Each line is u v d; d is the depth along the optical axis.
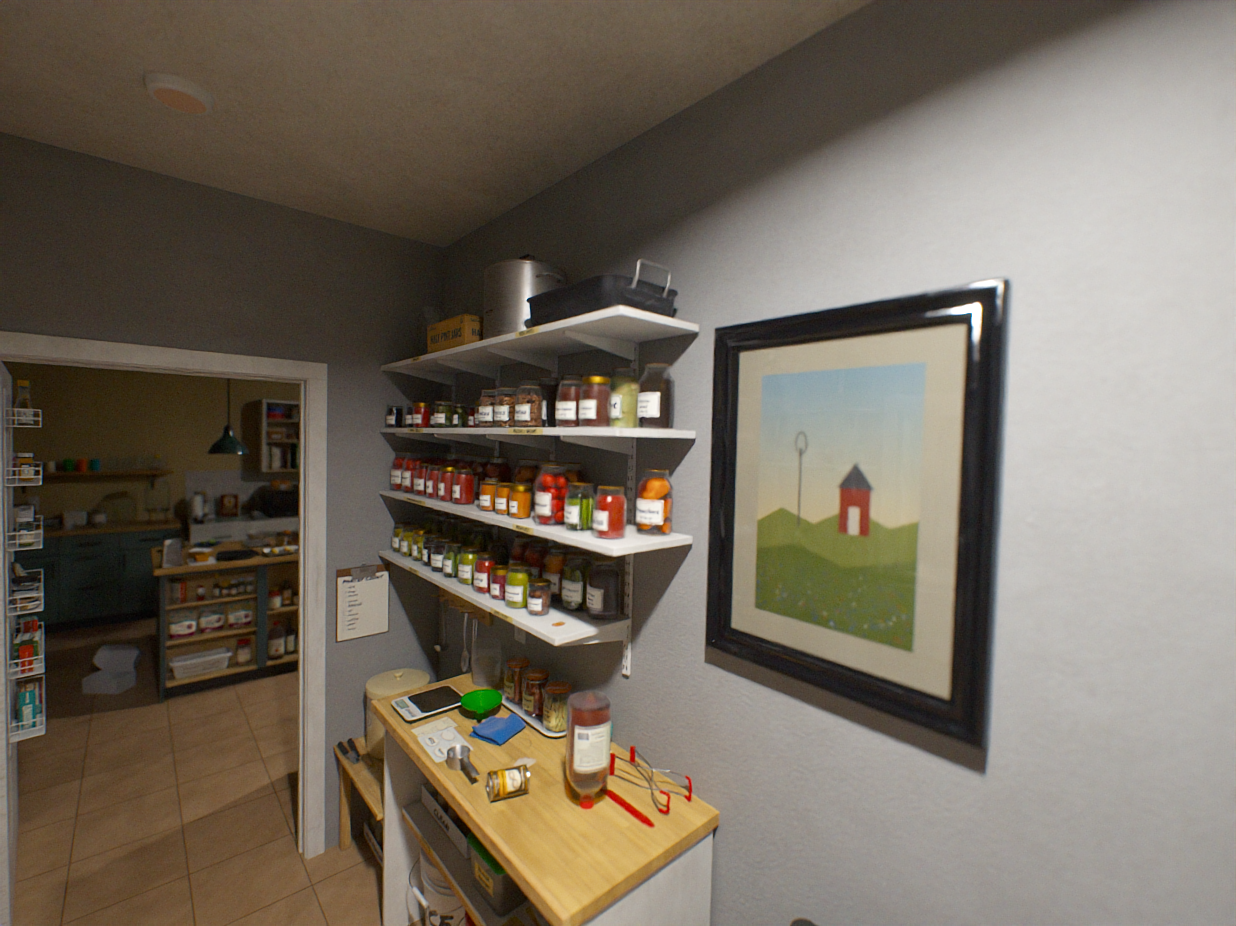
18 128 1.657
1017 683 0.931
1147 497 0.810
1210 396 0.762
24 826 2.474
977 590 0.947
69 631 4.859
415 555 2.282
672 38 1.227
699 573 1.454
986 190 0.962
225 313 2.075
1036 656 0.911
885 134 1.091
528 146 1.699
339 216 2.282
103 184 1.836
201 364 2.021
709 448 1.427
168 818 2.554
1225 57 0.749
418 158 1.788
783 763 1.267
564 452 1.906
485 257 2.327
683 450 1.495
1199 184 0.768
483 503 1.837
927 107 1.033
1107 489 0.843
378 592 2.482
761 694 1.311
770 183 1.288
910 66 1.055
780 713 1.273
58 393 5.025
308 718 2.310
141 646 4.569
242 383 5.962
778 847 1.278
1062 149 0.882
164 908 2.071
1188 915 0.778
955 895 1.001
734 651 1.322
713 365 1.365
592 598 1.602
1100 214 0.848
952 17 1.000
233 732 3.303
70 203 1.786
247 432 6.011
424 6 1.152
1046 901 0.901
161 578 3.591
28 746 3.095
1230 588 0.748
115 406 5.288
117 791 2.734
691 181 1.470
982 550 0.933
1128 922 0.825
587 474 1.810
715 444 1.362
